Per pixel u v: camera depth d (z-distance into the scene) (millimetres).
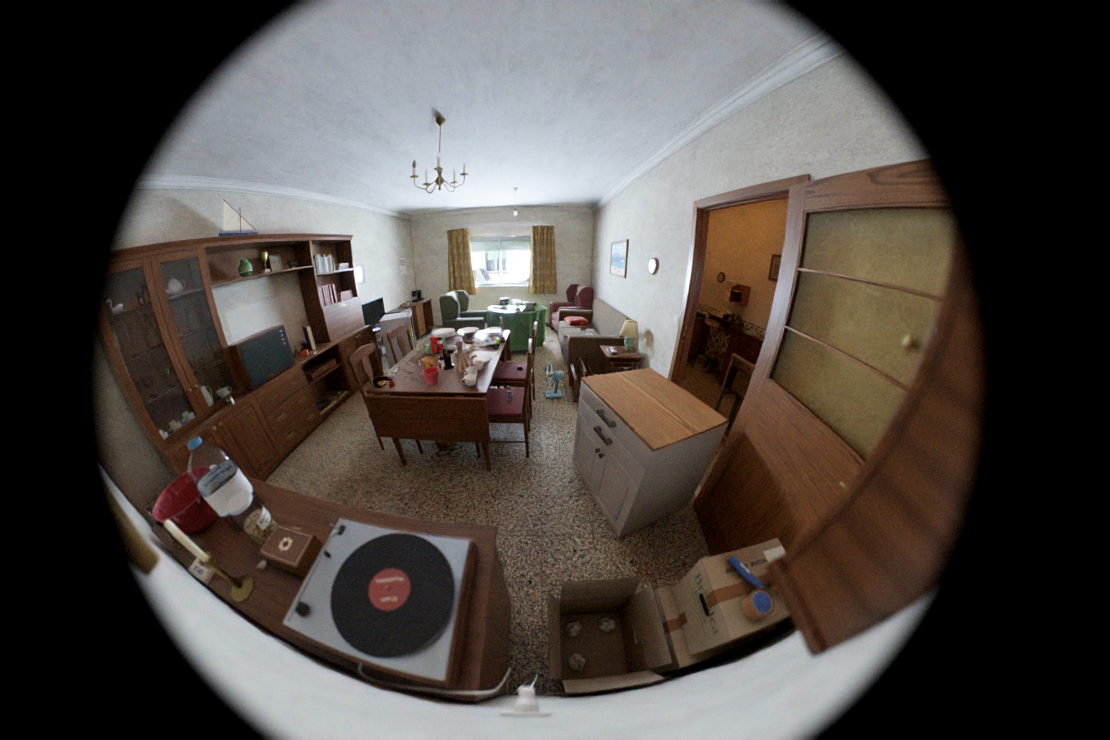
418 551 486
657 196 2071
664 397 1462
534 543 1391
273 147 899
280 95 505
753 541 878
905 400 86
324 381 2785
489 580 516
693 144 1317
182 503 370
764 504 876
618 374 1752
